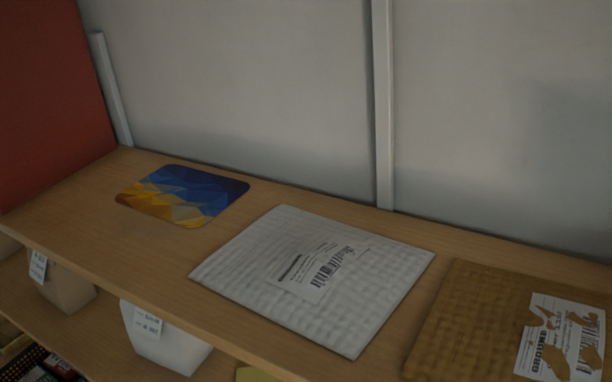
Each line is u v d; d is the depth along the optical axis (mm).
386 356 403
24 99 664
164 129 784
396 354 404
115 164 777
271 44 584
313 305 453
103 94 833
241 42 607
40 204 687
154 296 495
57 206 677
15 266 1093
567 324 382
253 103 648
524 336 384
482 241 522
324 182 649
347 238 534
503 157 493
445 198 558
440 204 566
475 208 542
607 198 452
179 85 711
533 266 479
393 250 515
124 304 783
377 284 469
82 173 761
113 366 816
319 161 636
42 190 719
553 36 409
